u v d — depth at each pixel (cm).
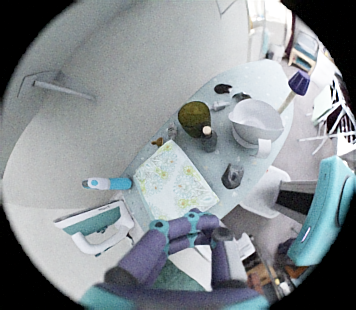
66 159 18.6
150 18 9.3
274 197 51.7
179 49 19.6
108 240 19.8
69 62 7.4
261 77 23.1
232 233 5.0
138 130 32.2
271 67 21.6
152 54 17.3
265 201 54.4
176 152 24.2
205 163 24.8
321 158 41.1
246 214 74.4
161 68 21.7
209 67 30.6
